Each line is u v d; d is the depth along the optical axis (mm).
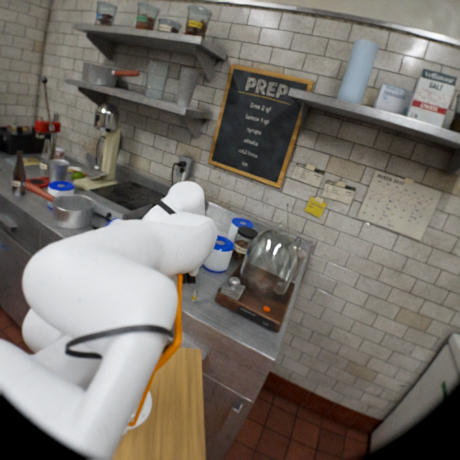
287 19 1140
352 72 911
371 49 875
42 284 206
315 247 1253
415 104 815
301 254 1111
